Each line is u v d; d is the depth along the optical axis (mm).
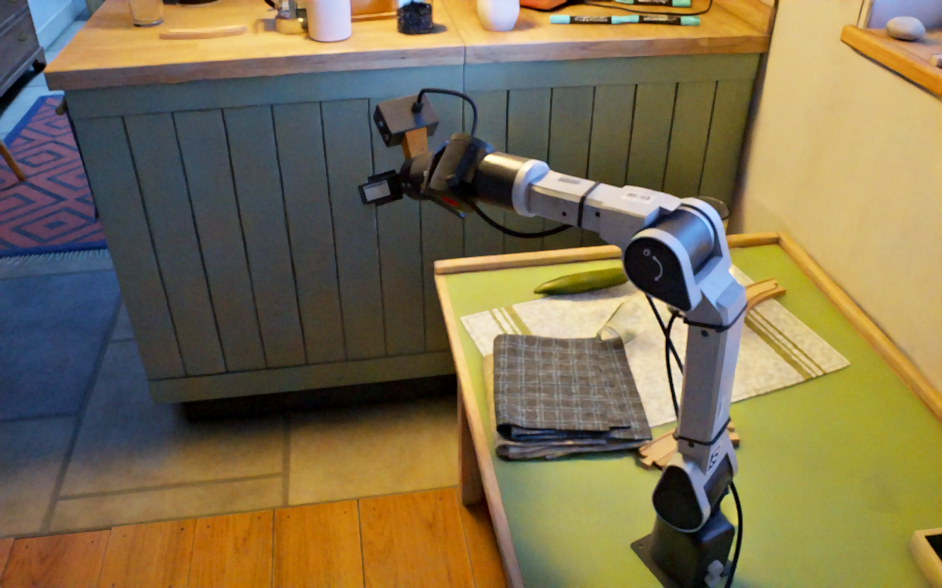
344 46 1394
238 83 1390
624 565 903
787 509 971
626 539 934
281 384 1780
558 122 1552
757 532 941
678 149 1635
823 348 1236
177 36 1430
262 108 1429
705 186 1698
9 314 2225
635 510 971
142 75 1332
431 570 1537
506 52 1431
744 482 1009
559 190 768
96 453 1780
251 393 1778
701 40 1485
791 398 1144
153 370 1701
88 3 4750
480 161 826
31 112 3521
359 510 1670
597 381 1121
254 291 1639
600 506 976
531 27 1502
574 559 910
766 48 1518
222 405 1861
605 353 1193
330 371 1784
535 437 1039
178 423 1869
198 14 1580
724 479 838
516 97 1508
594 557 912
